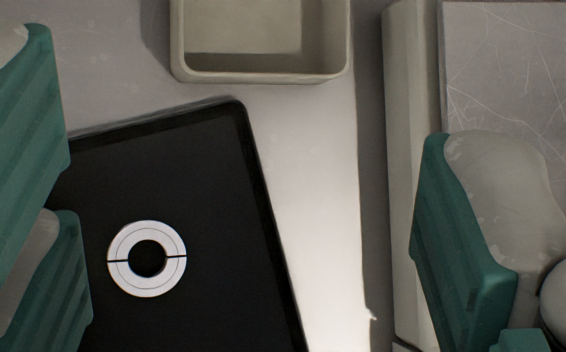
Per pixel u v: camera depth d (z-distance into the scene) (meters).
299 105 0.592
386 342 0.608
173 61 0.548
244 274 0.574
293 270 0.591
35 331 0.093
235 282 0.572
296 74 0.540
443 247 0.094
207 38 0.573
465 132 0.099
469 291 0.082
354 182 0.602
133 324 0.555
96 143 0.550
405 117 0.561
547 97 0.555
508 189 0.090
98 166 0.550
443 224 0.091
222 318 0.570
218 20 0.575
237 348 0.572
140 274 0.557
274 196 0.588
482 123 0.544
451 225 0.089
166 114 0.561
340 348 0.599
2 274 0.082
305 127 0.593
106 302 0.551
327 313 0.597
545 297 0.078
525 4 0.551
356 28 0.602
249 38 0.580
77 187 0.547
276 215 0.588
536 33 0.553
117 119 0.562
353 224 0.602
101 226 0.550
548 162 0.555
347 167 0.601
